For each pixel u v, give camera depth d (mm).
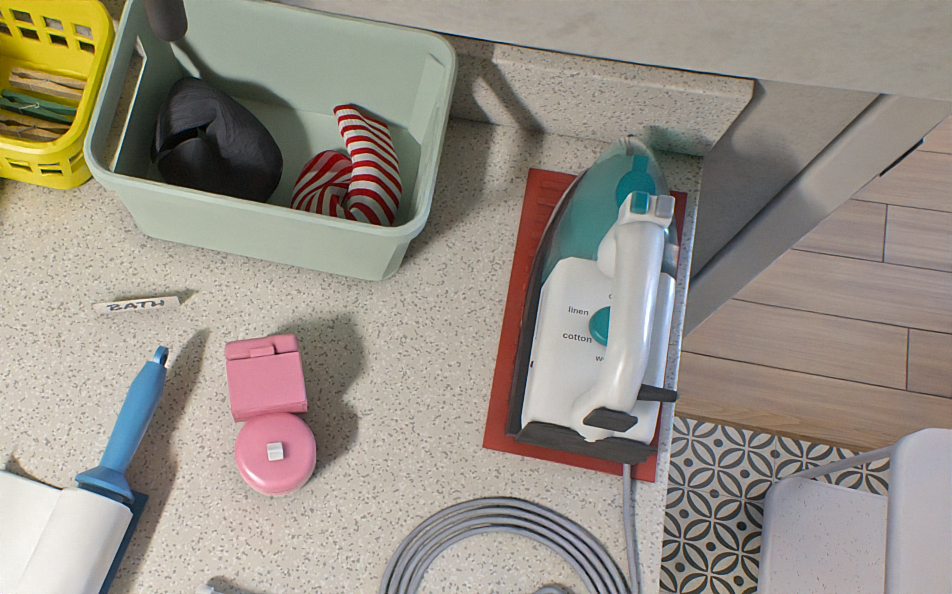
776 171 912
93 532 706
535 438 746
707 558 1664
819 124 839
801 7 294
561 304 737
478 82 828
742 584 1652
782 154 886
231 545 759
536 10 313
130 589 749
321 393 800
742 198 964
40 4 819
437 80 786
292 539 761
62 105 864
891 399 1756
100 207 853
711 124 825
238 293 828
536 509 765
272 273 835
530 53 799
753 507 1693
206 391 800
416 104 833
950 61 306
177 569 753
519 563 756
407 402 798
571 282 742
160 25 290
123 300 825
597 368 723
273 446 728
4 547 755
